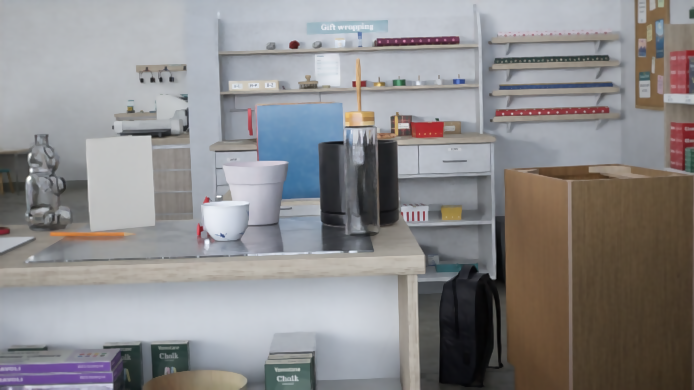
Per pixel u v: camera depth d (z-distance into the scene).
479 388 4.314
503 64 6.586
